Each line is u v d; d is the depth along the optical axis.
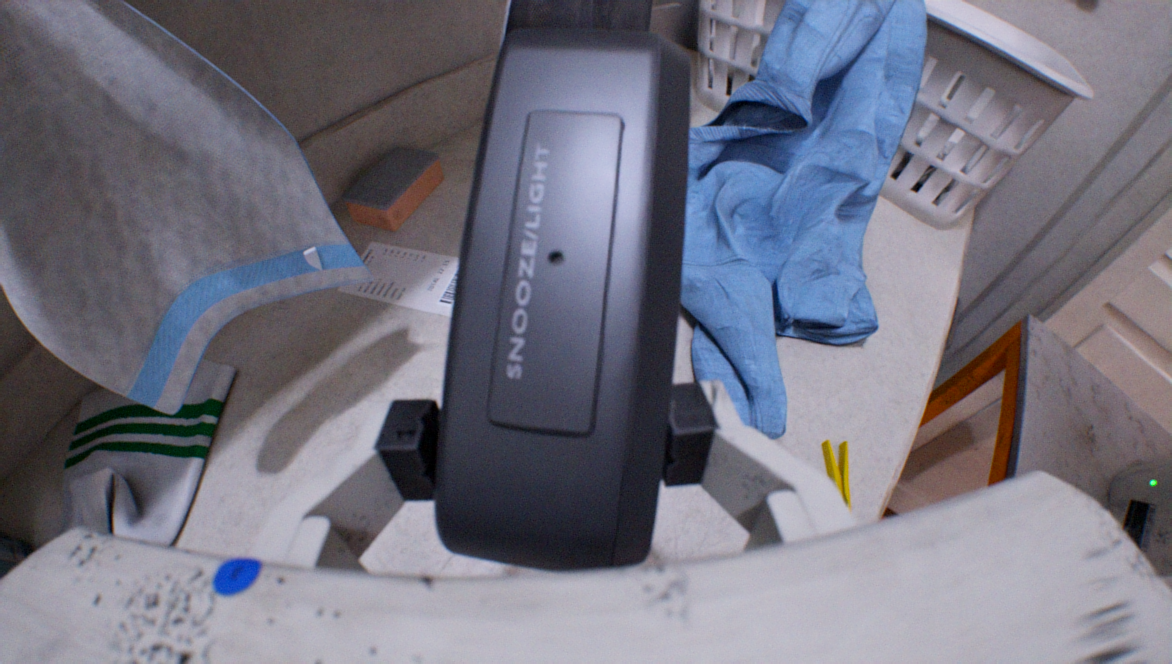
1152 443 0.298
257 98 0.347
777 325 0.355
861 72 0.314
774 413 0.301
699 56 0.576
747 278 0.333
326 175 0.452
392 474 0.082
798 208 0.376
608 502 0.077
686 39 0.837
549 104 0.084
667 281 0.082
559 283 0.078
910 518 0.050
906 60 0.307
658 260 0.081
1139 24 0.268
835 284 0.336
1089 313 0.425
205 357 0.357
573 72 0.084
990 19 0.417
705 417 0.083
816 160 0.339
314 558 0.056
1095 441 0.309
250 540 0.266
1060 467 0.298
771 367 0.308
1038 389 0.351
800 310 0.351
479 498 0.079
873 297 0.406
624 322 0.079
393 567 0.266
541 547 0.079
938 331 0.382
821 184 0.358
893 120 0.338
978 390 0.662
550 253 0.079
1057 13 0.350
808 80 0.301
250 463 0.301
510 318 0.078
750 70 0.518
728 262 0.346
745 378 0.318
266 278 0.195
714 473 0.084
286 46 0.336
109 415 0.313
